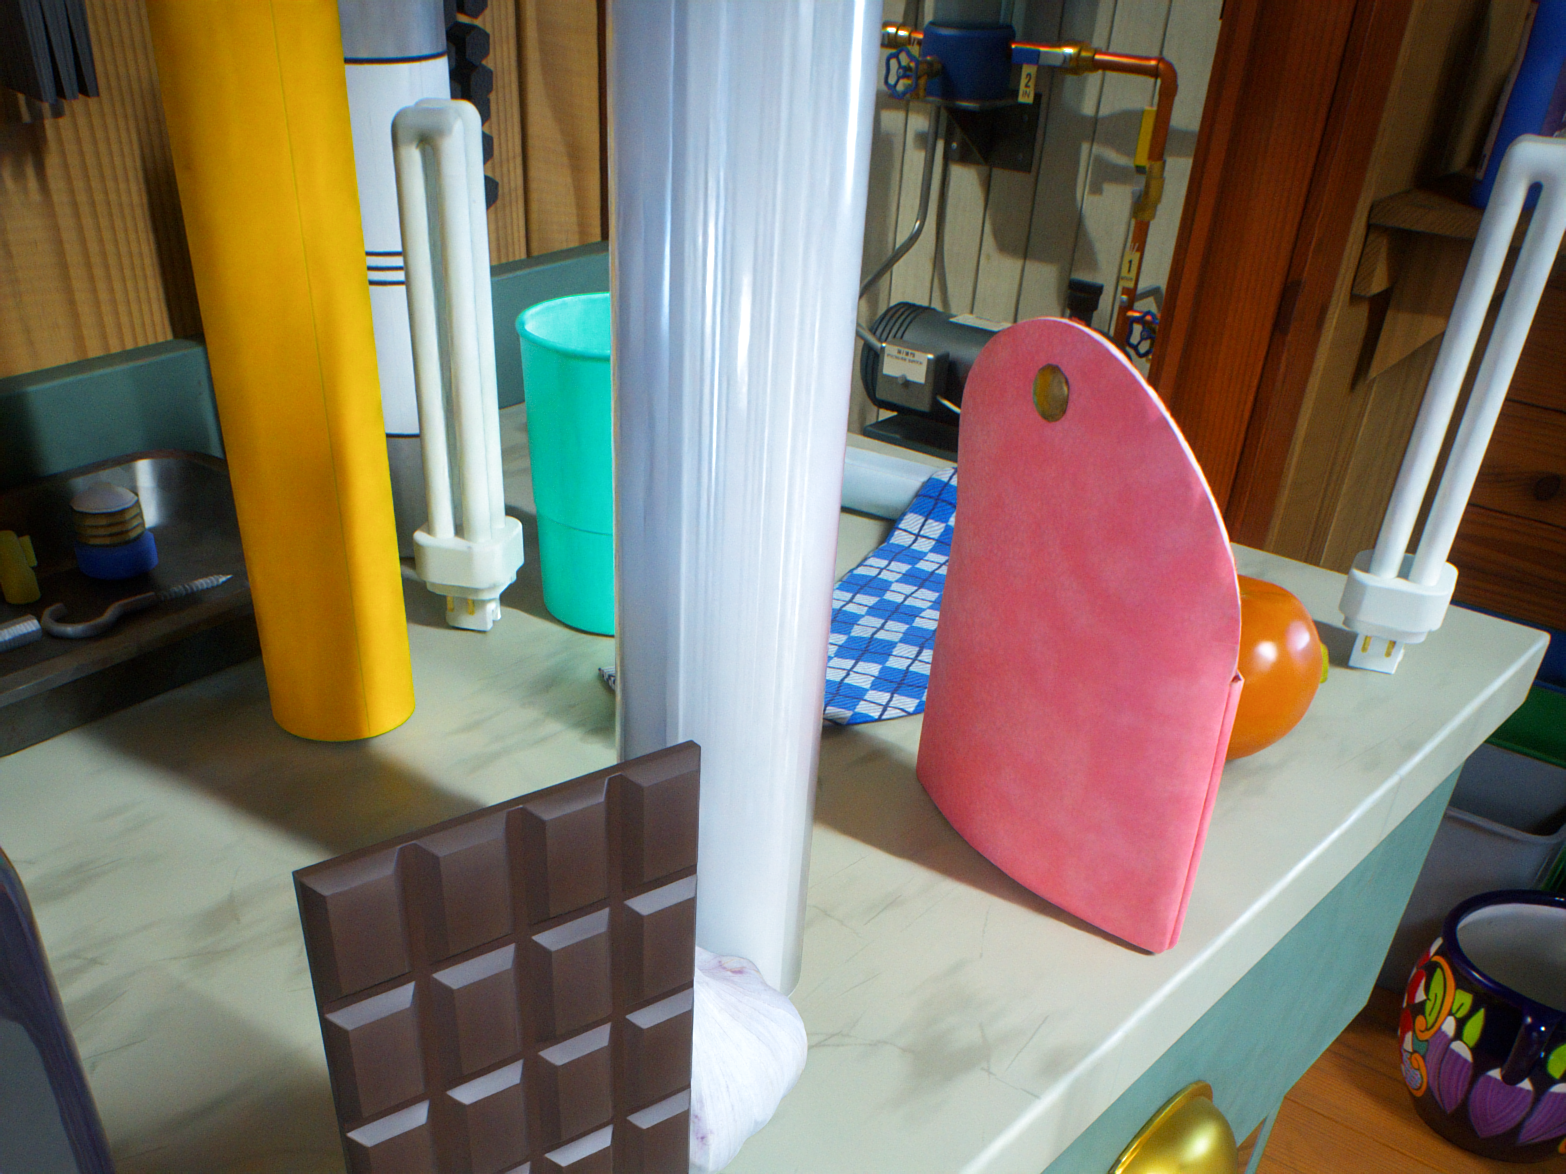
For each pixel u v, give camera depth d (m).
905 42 2.207
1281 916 0.447
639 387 0.286
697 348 0.275
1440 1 1.382
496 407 0.507
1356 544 1.909
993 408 0.362
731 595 0.305
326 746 0.484
